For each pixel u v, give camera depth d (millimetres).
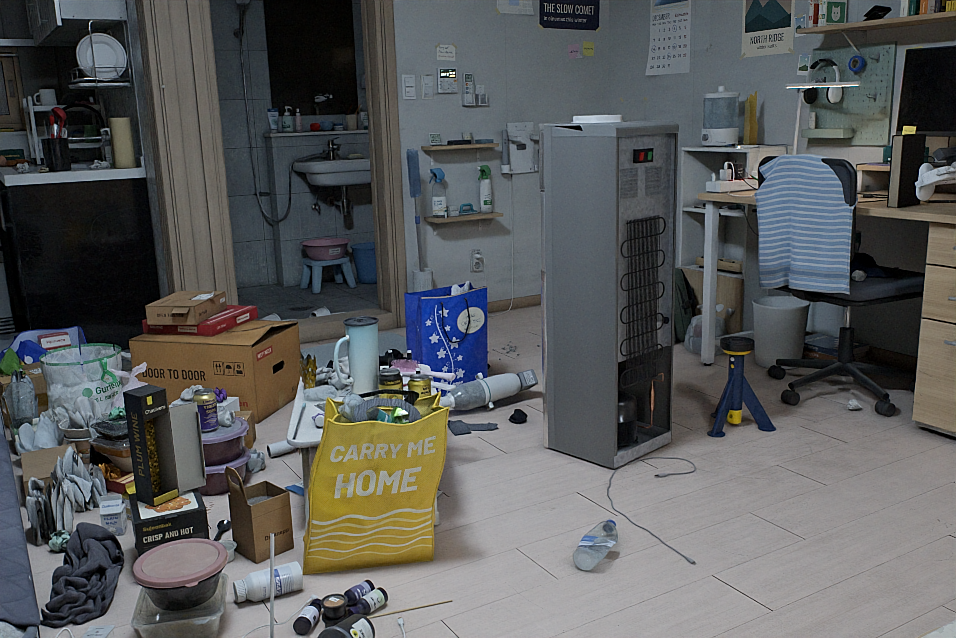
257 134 5667
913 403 3142
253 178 5707
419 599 2018
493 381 3264
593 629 1881
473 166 4644
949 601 1944
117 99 4570
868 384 3162
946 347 2793
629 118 4871
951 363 2786
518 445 2926
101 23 4160
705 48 4316
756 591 2008
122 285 4246
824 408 3186
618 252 2545
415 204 4311
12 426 3043
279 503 2223
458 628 1900
